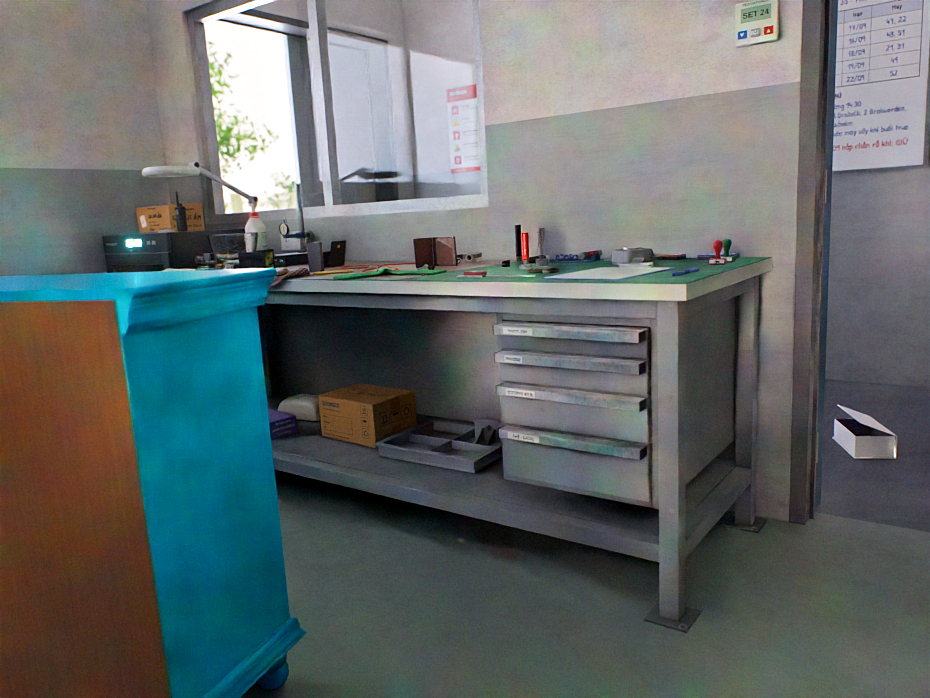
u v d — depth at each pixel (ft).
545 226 8.755
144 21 12.527
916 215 12.308
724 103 7.322
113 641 4.419
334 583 6.914
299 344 11.749
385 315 10.537
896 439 9.306
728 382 7.249
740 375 7.383
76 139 11.736
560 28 8.199
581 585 6.627
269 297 8.225
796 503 7.606
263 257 8.704
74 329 4.050
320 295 7.731
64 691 4.676
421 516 8.352
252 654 5.001
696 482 7.183
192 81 12.248
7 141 10.931
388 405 8.910
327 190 10.909
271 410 9.944
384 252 10.333
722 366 7.056
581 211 8.445
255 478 5.026
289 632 5.351
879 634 5.646
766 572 6.677
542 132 8.558
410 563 7.230
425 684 5.345
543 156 8.605
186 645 4.429
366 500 8.920
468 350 9.767
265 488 5.132
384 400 8.862
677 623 5.918
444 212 9.594
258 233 10.659
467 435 8.767
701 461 6.715
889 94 12.194
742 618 5.964
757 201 7.304
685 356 6.191
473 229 9.373
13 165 11.017
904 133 12.168
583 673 5.371
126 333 3.921
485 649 5.734
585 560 7.094
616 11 7.795
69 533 4.378
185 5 11.911
